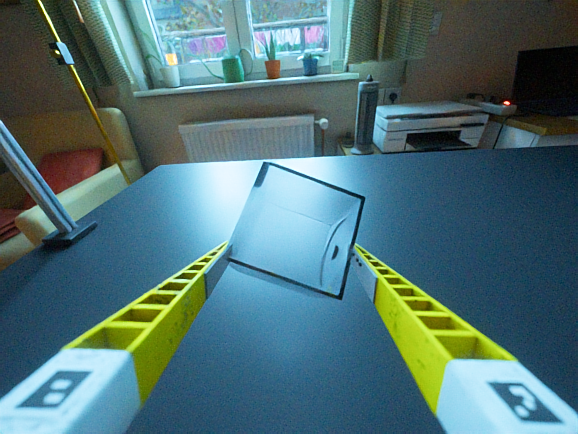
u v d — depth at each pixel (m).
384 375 0.205
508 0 1.043
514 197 0.433
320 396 0.196
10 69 1.282
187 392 0.206
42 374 0.056
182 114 1.376
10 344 0.258
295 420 0.184
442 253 0.325
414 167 0.585
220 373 0.217
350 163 0.641
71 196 0.984
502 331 0.229
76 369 0.057
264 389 0.203
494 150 0.642
